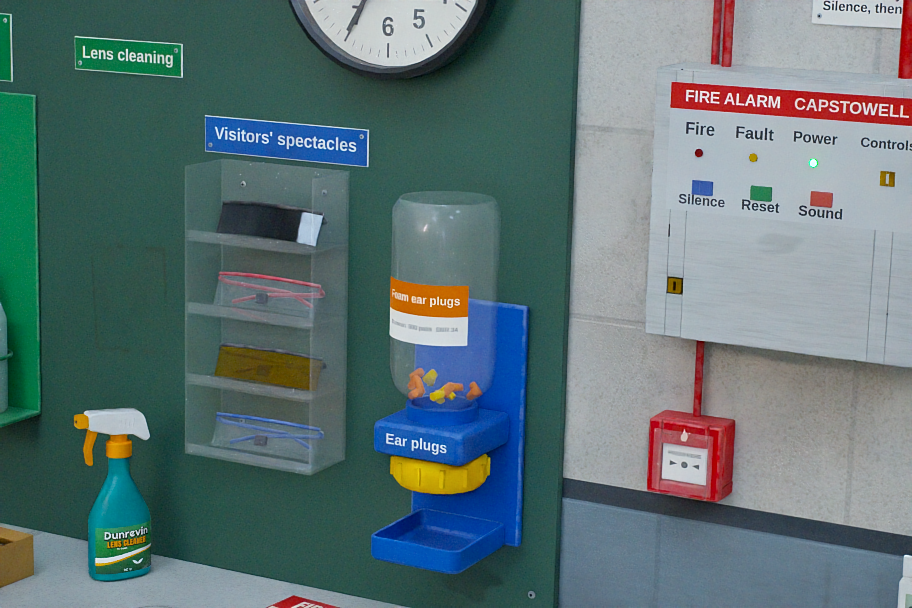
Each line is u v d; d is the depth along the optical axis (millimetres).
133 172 2646
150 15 2593
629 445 2399
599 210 2366
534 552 2464
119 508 2616
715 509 2361
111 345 2710
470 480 2374
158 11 2586
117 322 2699
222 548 2681
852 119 2116
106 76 2640
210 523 2683
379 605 2567
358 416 2548
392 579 2565
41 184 2719
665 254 2239
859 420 2262
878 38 2181
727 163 2188
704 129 2193
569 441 2435
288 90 2516
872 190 2119
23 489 2823
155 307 2666
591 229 2375
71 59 2662
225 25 2543
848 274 2146
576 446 2431
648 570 2414
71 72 2665
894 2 2165
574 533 2452
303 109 2511
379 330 2513
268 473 2627
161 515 2719
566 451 2439
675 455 2323
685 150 2207
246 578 2654
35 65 2691
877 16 2176
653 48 2302
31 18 2681
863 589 2293
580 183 2371
